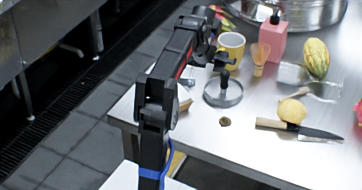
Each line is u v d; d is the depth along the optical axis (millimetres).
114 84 2972
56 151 2577
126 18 3509
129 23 3466
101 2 2886
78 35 3355
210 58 1394
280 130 1535
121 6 3622
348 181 1380
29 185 2408
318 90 1672
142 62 3126
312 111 1596
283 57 1809
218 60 1413
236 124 1556
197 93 1666
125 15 3532
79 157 2547
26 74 3052
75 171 2477
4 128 2706
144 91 1097
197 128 1545
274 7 1861
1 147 2597
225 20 1880
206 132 1532
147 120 1118
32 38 2446
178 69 1136
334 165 1425
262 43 1755
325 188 1364
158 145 1138
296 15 1869
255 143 1496
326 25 1929
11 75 2391
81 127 2707
